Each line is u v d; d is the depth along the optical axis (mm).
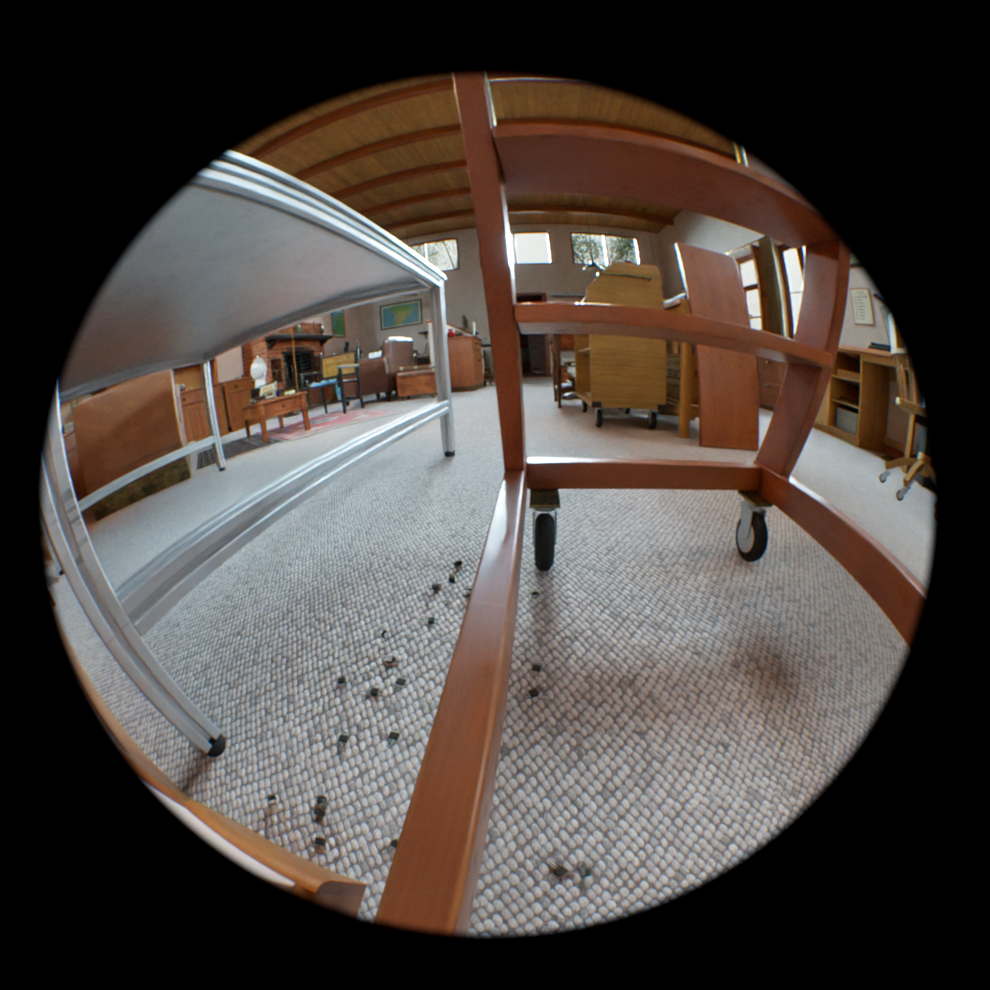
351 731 290
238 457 1835
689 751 229
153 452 1249
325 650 408
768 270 2493
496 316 343
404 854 73
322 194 325
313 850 138
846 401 1619
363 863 138
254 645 399
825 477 908
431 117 1906
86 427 790
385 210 4588
